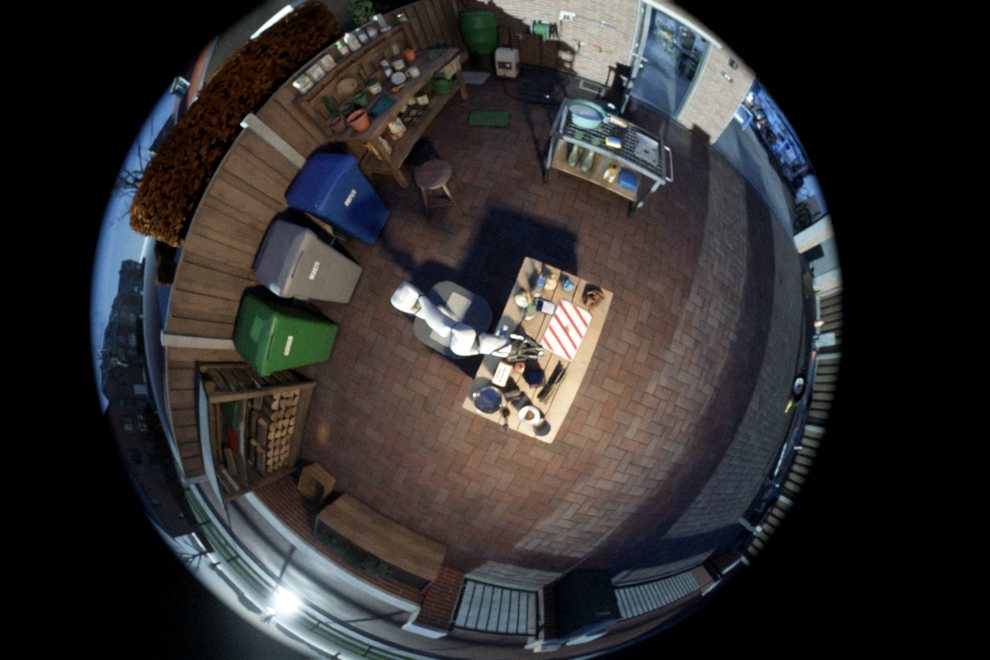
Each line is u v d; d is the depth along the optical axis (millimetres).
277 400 1736
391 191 2228
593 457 1674
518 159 2053
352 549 1333
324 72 988
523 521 1690
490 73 2270
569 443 1727
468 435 1867
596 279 1831
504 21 1467
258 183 1194
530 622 952
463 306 1668
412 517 1850
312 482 2052
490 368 1291
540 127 2057
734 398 1404
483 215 2041
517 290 1311
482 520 1750
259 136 962
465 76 2323
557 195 1954
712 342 1557
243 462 1260
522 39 1763
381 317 2093
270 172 1255
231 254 1227
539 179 1996
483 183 2076
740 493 1016
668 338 1667
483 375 1293
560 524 1625
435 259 2067
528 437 1789
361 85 1420
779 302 1263
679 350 1633
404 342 2034
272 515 1315
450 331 881
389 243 2160
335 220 1541
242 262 1357
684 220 1714
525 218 1979
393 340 2052
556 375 1202
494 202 2038
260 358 1275
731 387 1435
